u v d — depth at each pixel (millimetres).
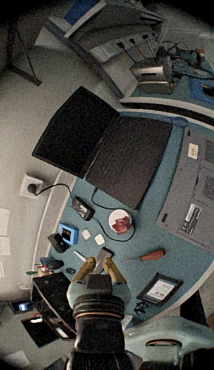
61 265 430
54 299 267
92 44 150
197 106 230
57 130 321
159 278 220
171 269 219
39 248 498
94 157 430
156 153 306
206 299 314
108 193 371
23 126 266
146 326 118
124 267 302
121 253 322
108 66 292
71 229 423
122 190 346
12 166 298
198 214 201
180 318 82
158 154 302
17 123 241
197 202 209
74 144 372
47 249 547
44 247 526
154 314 167
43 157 332
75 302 78
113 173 376
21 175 341
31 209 425
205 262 160
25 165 340
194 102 235
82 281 134
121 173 360
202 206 198
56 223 532
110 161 392
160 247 263
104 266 207
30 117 267
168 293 180
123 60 301
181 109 333
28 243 456
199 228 190
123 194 341
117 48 195
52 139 325
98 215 402
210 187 190
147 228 300
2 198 298
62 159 370
